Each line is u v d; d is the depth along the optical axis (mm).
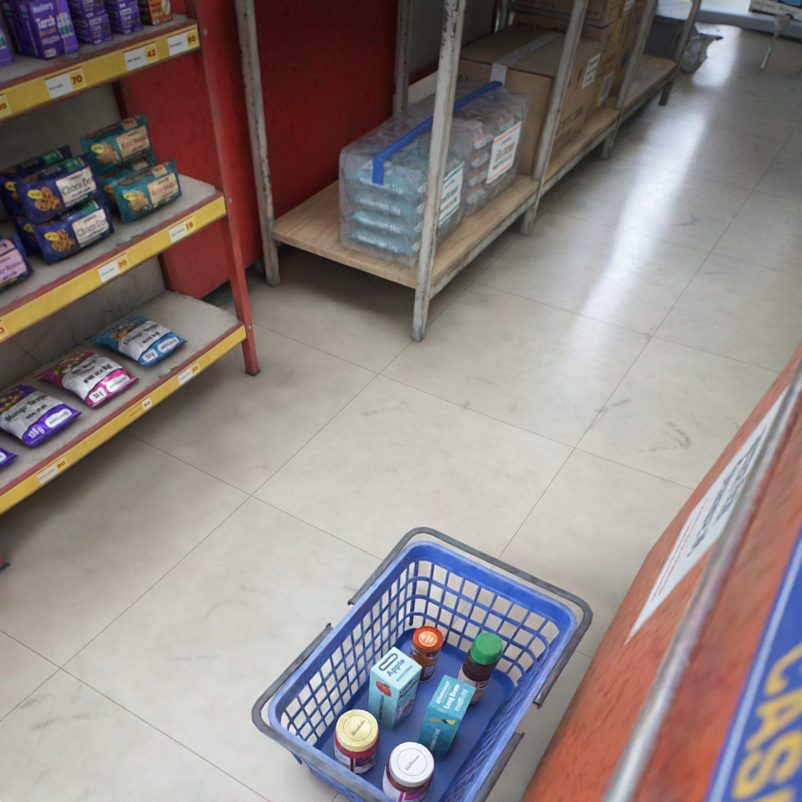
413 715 970
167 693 989
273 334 1584
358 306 1667
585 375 1507
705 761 266
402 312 1655
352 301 1680
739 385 1486
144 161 1095
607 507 1254
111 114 1145
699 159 2230
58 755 924
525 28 1853
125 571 1132
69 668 1011
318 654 770
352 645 858
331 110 1661
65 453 1121
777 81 2772
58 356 1275
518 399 1453
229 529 1201
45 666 1012
